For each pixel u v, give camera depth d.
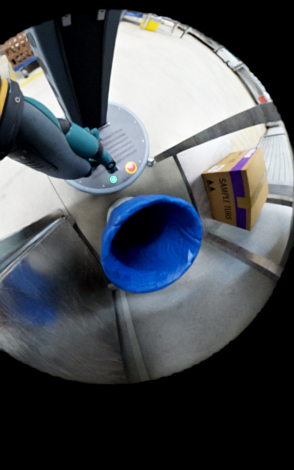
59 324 0.152
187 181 0.430
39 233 0.350
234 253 0.279
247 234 0.348
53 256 0.309
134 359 0.151
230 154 0.413
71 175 0.111
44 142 0.064
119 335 0.295
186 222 0.329
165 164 0.685
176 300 0.350
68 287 0.276
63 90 0.162
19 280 0.156
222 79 0.648
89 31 0.051
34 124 0.052
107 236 0.260
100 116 0.339
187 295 0.341
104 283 0.507
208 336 0.108
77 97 0.203
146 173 0.680
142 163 0.452
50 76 0.121
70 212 0.661
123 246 0.536
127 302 0.467
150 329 0.276
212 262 0.401
